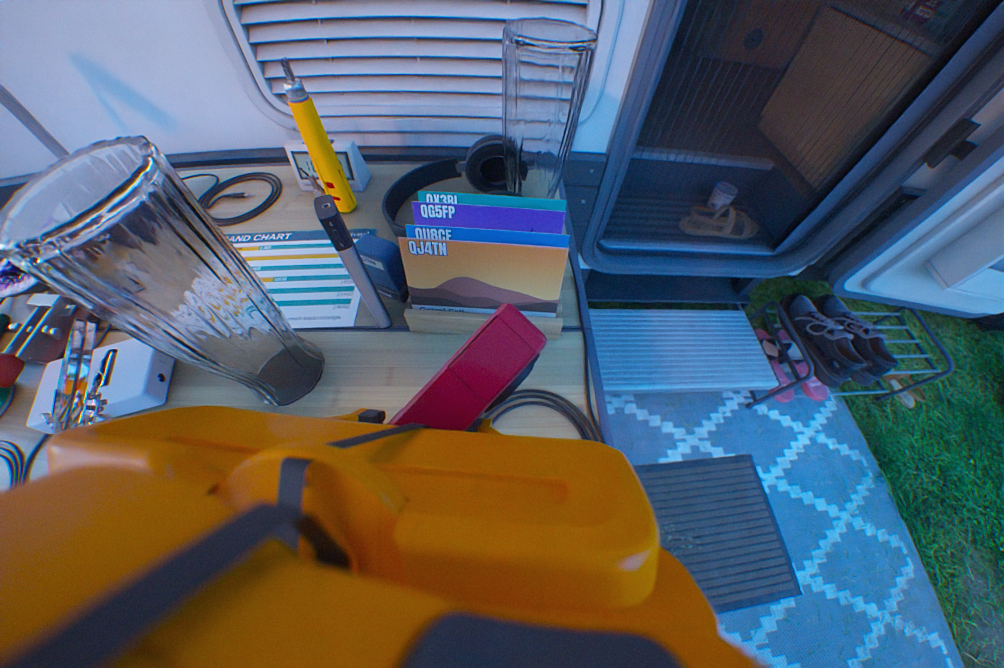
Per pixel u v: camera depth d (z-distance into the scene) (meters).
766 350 1.022
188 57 0.358
